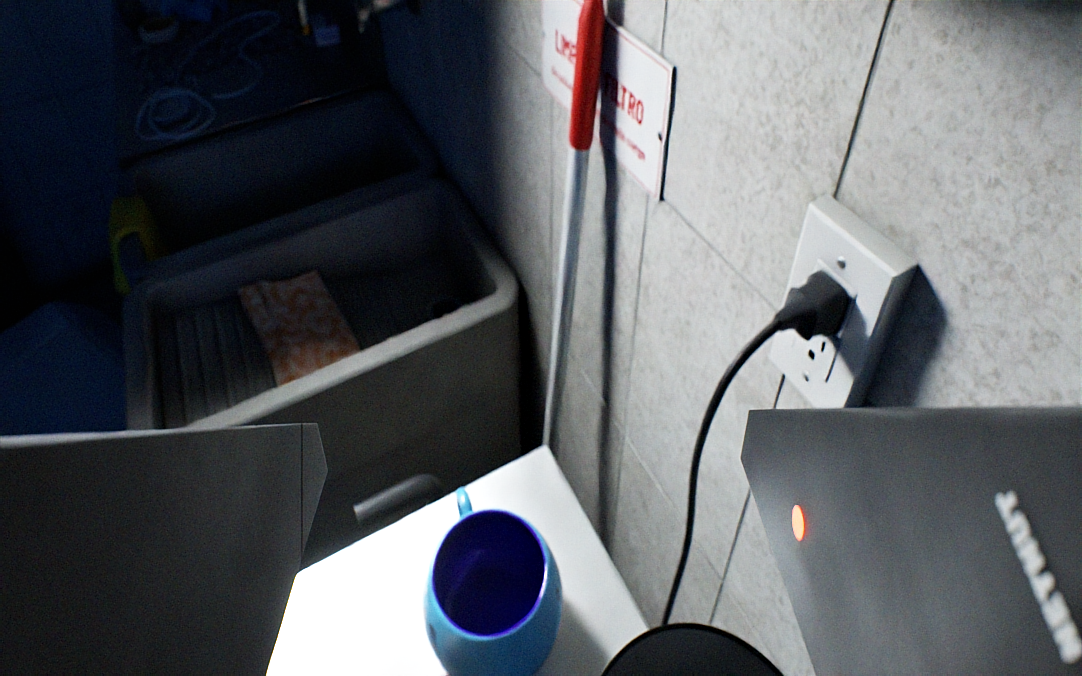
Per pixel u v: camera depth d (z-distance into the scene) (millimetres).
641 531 860
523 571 524
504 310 991
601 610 511
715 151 524
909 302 396
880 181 392
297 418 903
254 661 101
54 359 1760
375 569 539
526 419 1206
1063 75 291
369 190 1203
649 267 665
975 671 64
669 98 556
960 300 365
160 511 76
